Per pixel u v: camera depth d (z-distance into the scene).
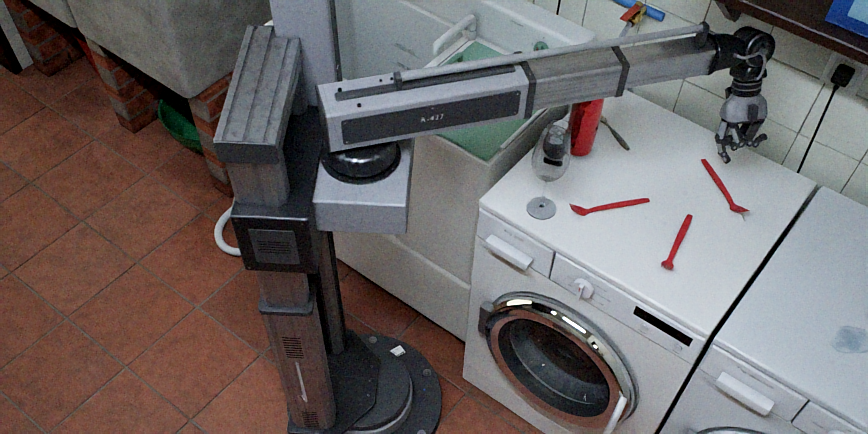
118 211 2.938
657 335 1.760
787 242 1.796
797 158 1.942
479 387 2.515
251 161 1.406
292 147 1.603
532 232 1.804
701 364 1.735
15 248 2.833
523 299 1.972
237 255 2.814
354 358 2.417
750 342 1.644
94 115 3.223
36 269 2.782
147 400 2.502
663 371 1.841
